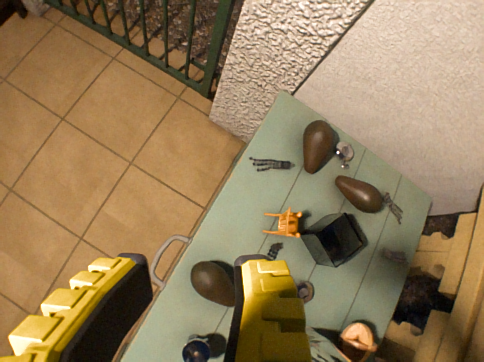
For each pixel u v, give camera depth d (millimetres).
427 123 573
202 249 525
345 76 591
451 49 404
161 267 987
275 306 73
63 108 1011
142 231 997
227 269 528
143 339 466
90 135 1018
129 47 1019
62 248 917
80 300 76
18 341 58
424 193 680
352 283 582
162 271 985
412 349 553
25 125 963
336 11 451
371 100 613
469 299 461
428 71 465
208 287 447
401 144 683
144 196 1024
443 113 524
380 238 621
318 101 716
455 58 412
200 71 1179
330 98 680
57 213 936
